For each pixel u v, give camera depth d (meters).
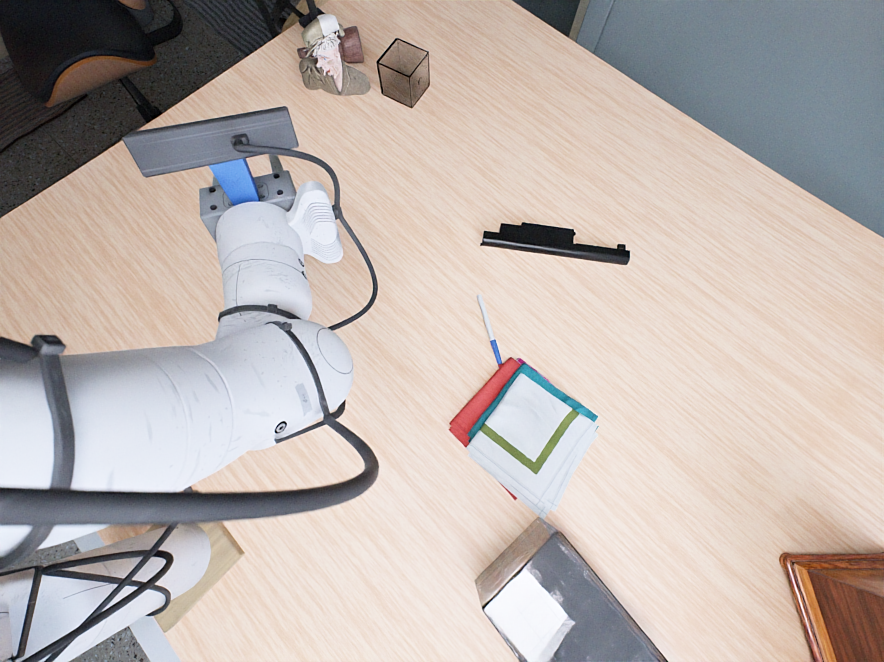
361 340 0.674
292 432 0.277
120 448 0.136
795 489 0.598
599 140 0.800
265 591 0.560
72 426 0.124
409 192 0.764
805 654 0.536
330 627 0.546
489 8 0.918
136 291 0.704
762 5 0.841
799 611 0.542
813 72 0.859
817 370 0.653
